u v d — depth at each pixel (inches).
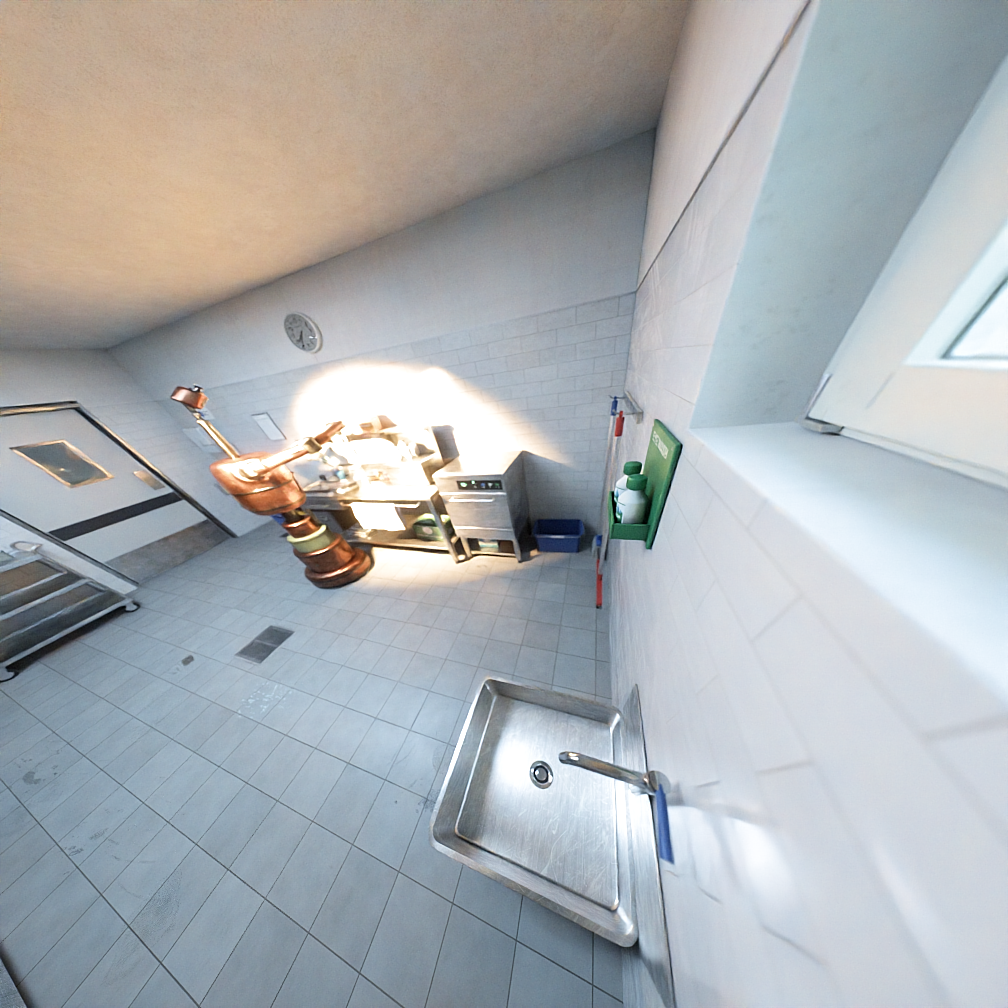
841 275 12.35
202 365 91.99
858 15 8.74
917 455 10.20
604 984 27.52
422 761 45.92
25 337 76.67
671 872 16.39
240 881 37.07
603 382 63.00
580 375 63.29
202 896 36.38
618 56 28.78
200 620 86.46
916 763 5.01
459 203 48.81
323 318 70.22
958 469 9.03
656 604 23.44
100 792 48.69
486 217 49.69
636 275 49.62
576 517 93.68
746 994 9.17
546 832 32.37
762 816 8.93
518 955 29.54
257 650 72.17
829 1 8.72
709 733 12.79
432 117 32.12
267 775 47.34
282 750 50.44
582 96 32.54
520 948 29.88
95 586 98.58
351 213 46.76
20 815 47.37
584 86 31.38
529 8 23.75
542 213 47.50
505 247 51.76
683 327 20.65
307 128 31.02
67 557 94.63
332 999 28.87
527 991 27.77
